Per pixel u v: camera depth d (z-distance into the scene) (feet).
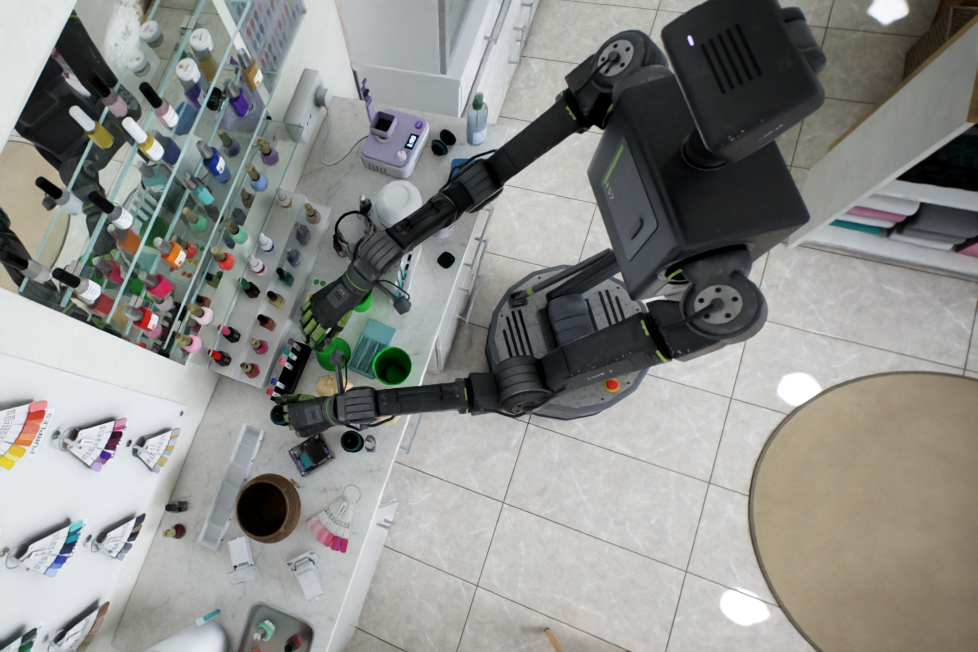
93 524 3.313
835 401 5.811
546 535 6.157
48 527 2.939
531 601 6.037
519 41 6.612
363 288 3.308
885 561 5.398
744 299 2.393
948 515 5.369
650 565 5.859
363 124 4.634
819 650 5.352
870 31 6.640
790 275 6.210
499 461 6.457
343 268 4.362
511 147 3.334
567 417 5.986
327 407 3.427
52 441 2.767
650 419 6.192
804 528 5.612
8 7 1.970
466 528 6.367
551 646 5.892
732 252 2.462
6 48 2.008
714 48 1.972
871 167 5.123
